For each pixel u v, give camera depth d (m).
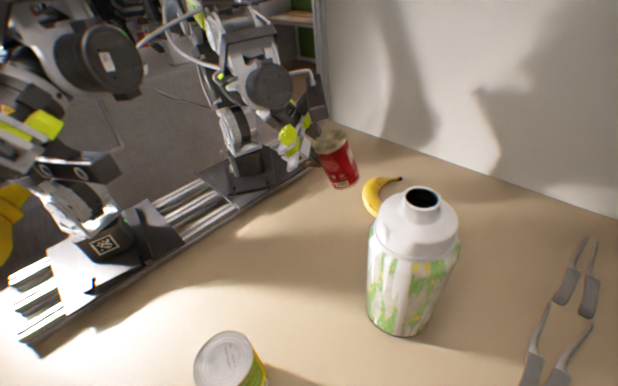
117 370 0.459
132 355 0.475
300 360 0.447
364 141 0.939
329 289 0.537
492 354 0.430
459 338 0.451
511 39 0.572
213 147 2.197
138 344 0.488
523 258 0.551
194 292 0.557
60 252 0.620
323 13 0.842
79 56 0.260
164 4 0.487
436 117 0.770
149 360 0.466
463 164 0.785
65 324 0.523
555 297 0.484
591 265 0.521
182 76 1.826
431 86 0.736
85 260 0.583
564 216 0.622
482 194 0.698
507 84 0.616
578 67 0.524
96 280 0.542
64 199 0.474
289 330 0.484
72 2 0.285
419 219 0.323
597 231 0.585
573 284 0.499
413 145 0.869
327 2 0.825
